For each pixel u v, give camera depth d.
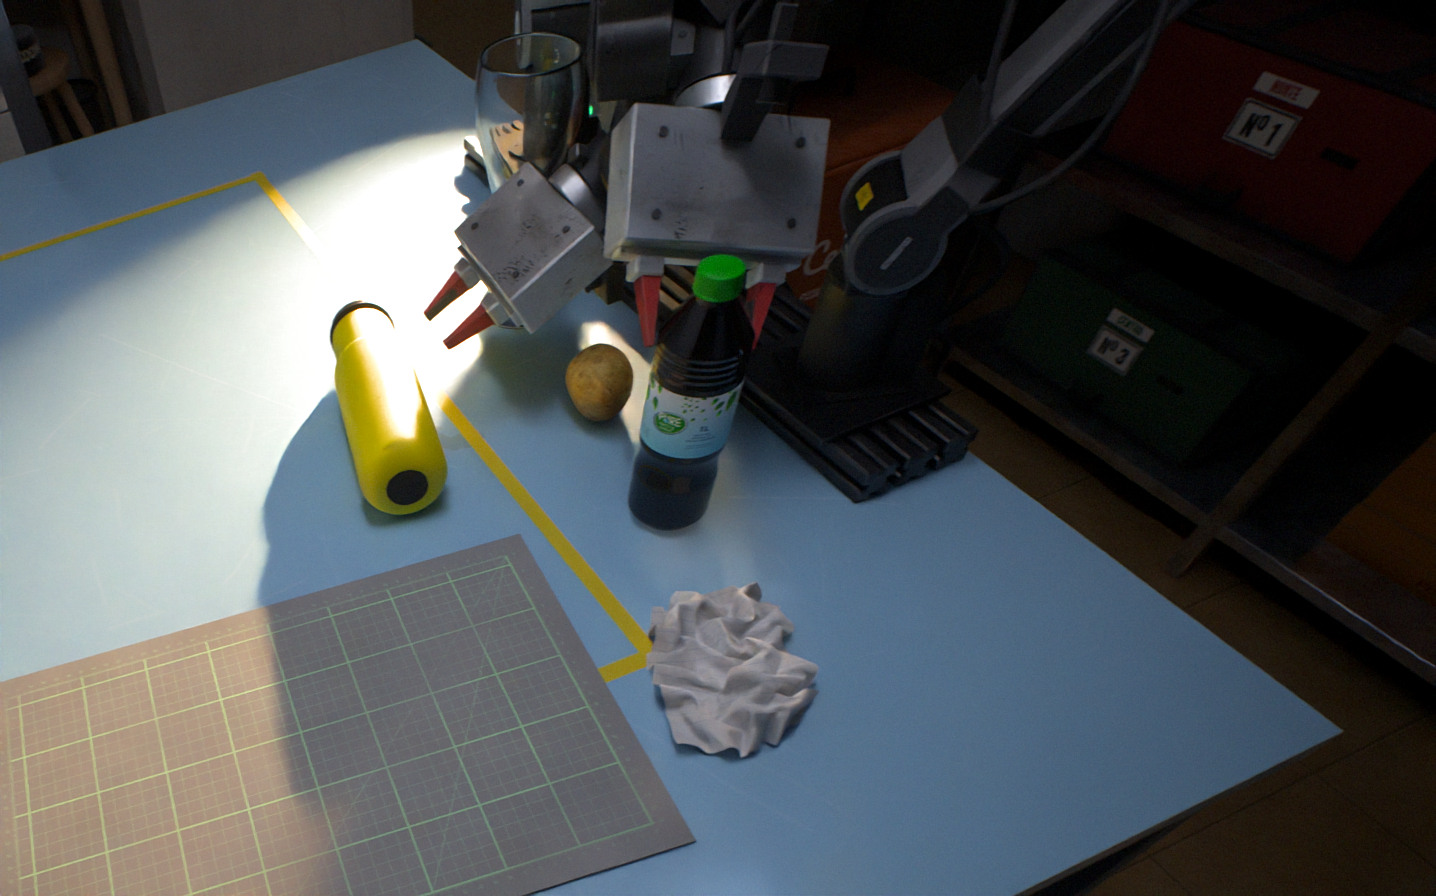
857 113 1.619
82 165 1.201
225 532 0.780
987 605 0.657
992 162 0.584
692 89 0.581
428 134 1.150
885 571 0.684
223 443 0.848
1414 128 1.218
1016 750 0.591
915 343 0.713
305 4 2.355
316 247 1.025
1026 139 0.573
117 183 1.162
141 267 1.040
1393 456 1.615
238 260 1.027
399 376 0.760
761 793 0.592
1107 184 1.527
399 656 0.681
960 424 0.720
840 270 0.689
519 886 0.569
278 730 0.654
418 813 0.605
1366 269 1.335
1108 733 0.591
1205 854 1.385
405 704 0.656
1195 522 1.606
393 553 0.746
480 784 0.613
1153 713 0.595
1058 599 0.654
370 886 0.579
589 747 0.620
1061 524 0.692
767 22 0.567
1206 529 1.593
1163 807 0.559
